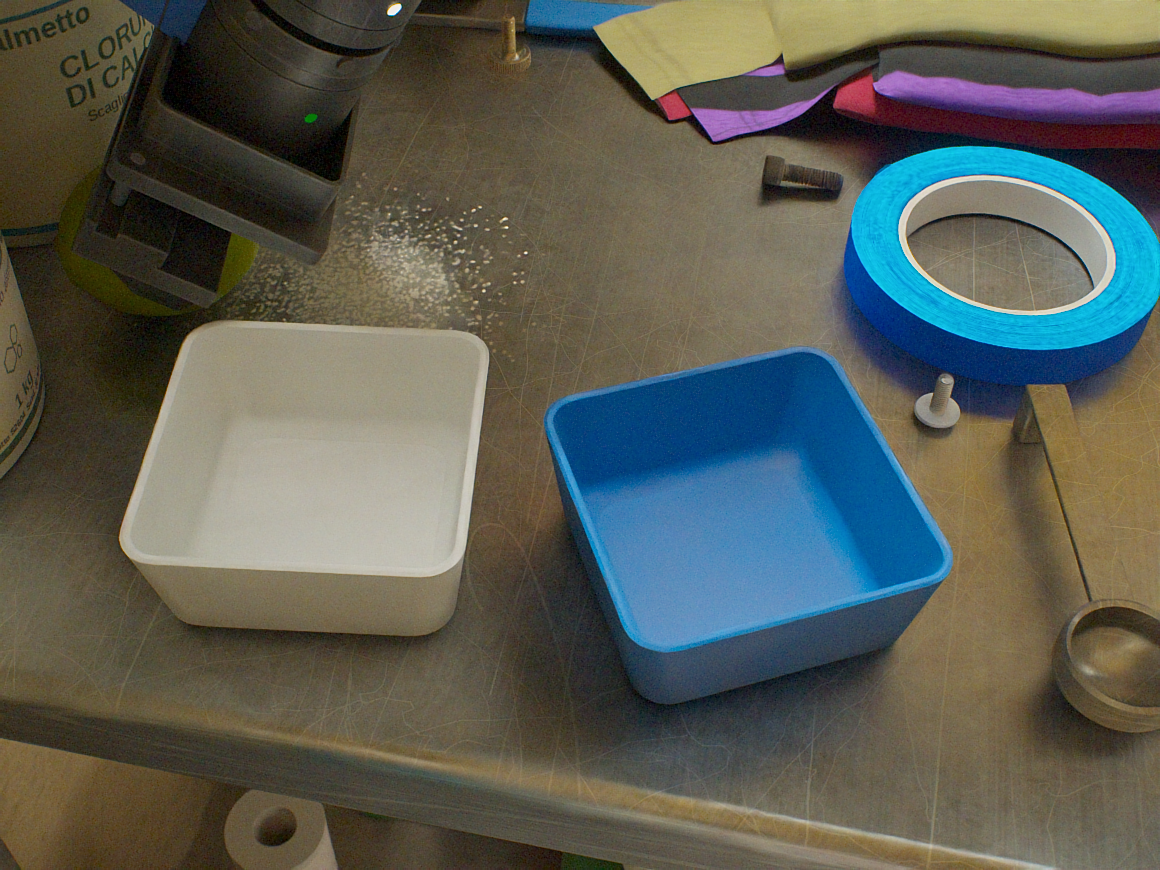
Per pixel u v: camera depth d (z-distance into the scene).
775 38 0.639
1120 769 0.410
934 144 0.607
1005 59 0.590
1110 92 0.579
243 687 0.422
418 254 0.553
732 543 0.458
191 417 0.453
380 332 0.460
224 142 0.426
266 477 0.472
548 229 0.564
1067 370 0.508
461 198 0.576
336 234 0.560
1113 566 0.432
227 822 0.896
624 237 0.562
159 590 0.413
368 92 0.624
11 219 0.536
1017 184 0.561
